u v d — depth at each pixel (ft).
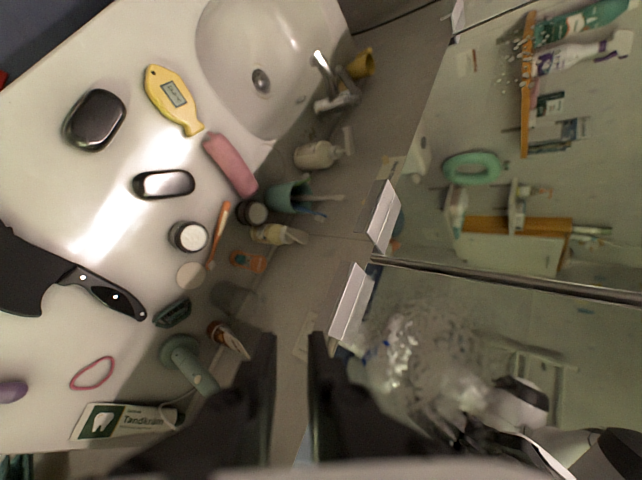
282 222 2.155
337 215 1.891
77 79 1.157
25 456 2.131
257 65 2.311
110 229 1.293
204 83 1.579
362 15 3.636
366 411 0.209
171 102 1.381
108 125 1.181
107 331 1.319
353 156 2.180
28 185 1.074
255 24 2.256
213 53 1.998
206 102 1.597
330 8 2.373
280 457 1.203
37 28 2.832
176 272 1.550
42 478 2.270
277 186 1.905
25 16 2.761
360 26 3.770
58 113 1.122
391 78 2.523
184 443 0.174
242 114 2.236
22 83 1.039
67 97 1.138
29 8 2.777
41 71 1.074
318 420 0.255
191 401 1.689
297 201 1.980
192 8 1.491
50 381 1.176
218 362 1.781
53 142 1.118
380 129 2.165
